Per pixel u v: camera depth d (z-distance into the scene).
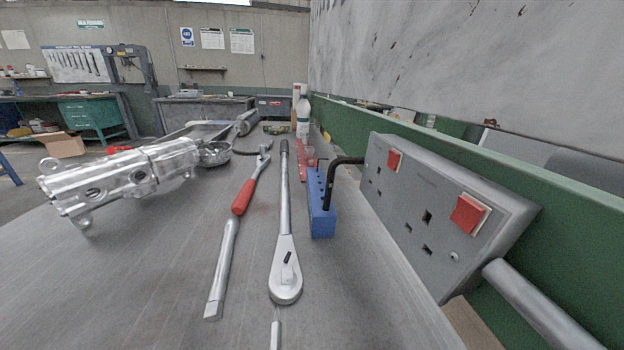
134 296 0.150
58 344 0.107
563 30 0.055
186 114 2.523
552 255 0.070
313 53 0.720
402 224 0.138
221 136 0.658
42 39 2.153
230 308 0.153
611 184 0.114
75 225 0.204
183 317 0.141
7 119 2.303
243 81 3.052
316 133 0.812
